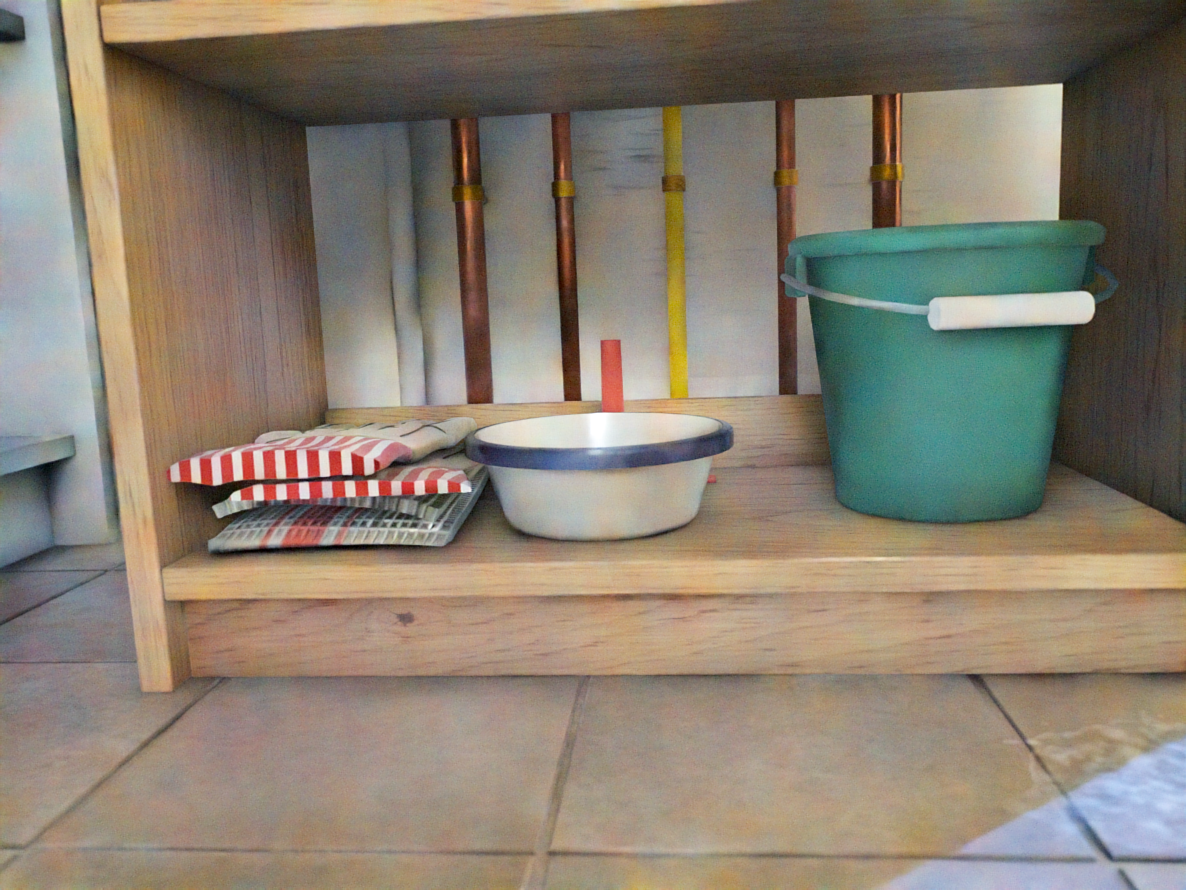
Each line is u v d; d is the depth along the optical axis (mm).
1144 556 490
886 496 575
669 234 786
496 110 721
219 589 535
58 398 874
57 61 835
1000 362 536
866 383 564
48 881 370
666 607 536
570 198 789
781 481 701
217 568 534
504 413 770
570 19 485
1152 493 585
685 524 573
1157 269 572
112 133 502
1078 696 495
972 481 554
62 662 605
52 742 489
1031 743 448
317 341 772
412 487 529
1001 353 535
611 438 661
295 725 498
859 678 528
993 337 532
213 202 607
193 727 500
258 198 671
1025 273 525
